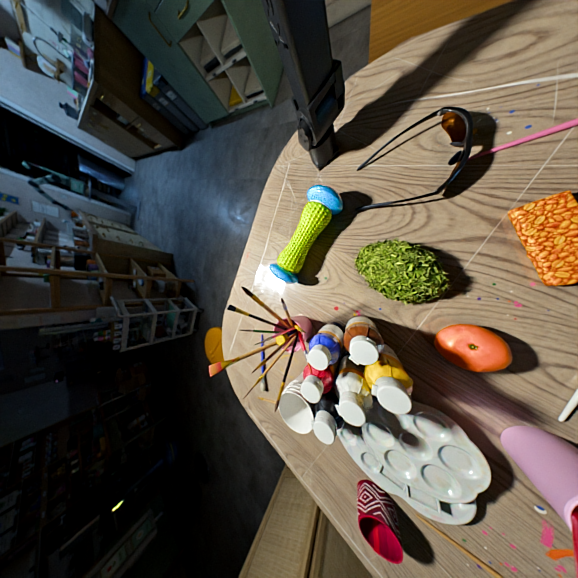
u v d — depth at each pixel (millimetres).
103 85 1560
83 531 1562
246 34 951
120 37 1525
